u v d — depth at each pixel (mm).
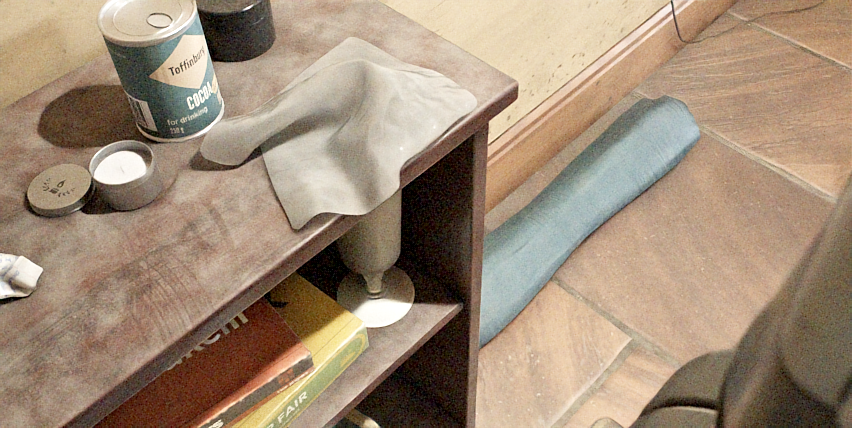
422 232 1056
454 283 1074
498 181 1722
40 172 743
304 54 846
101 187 692
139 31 692
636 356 1534
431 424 1352
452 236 1005
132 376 609
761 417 133
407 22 878
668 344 1549
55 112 795
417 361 1328
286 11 894
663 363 1522
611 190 1713
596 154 1760
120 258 677
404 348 1037
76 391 598
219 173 738
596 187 1697
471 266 1017
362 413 1242
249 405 908
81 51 861
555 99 1738
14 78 822
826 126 1922
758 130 1918
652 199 1786
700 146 1890
